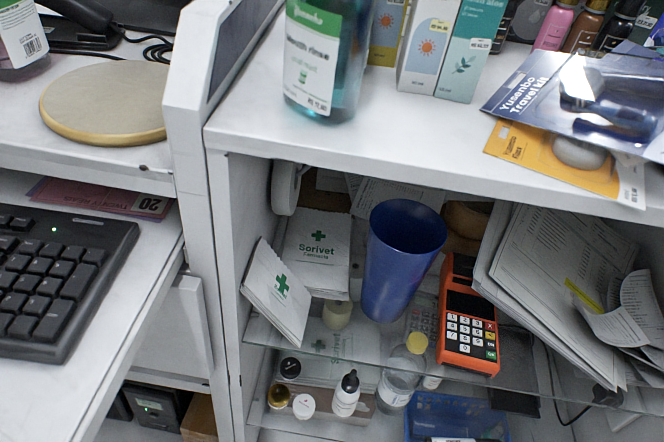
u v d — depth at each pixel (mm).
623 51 444
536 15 526
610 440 721
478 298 628
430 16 372
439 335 587
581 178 349
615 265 700
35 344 338
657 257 688
